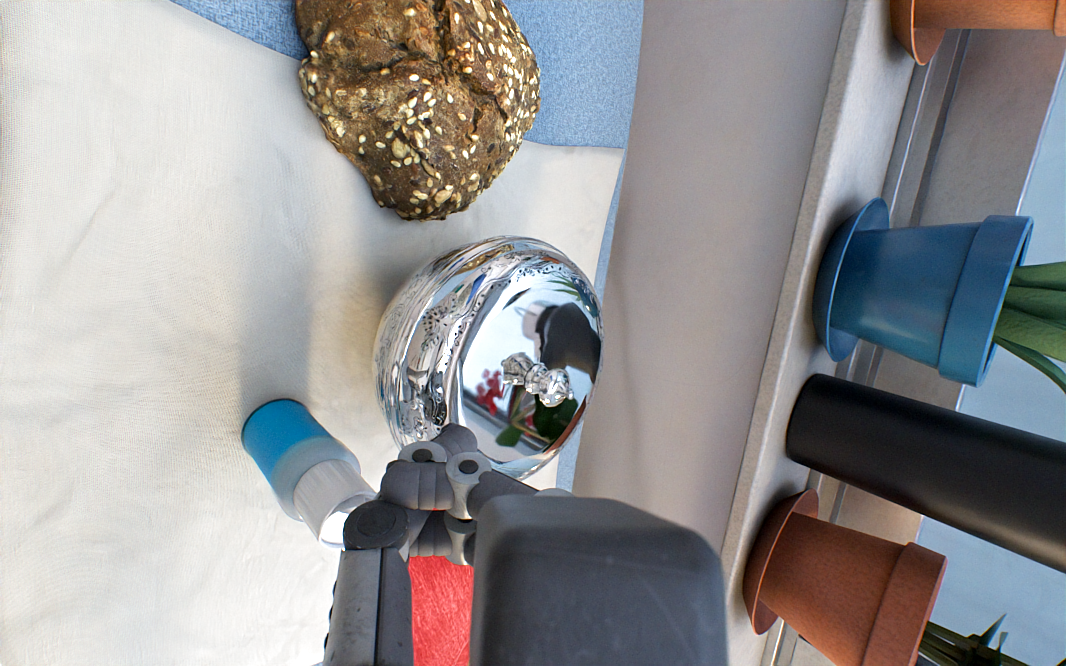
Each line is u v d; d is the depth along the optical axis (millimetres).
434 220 255
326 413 239
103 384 178
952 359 291
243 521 223
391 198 223
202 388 200
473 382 192
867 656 315
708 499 398
